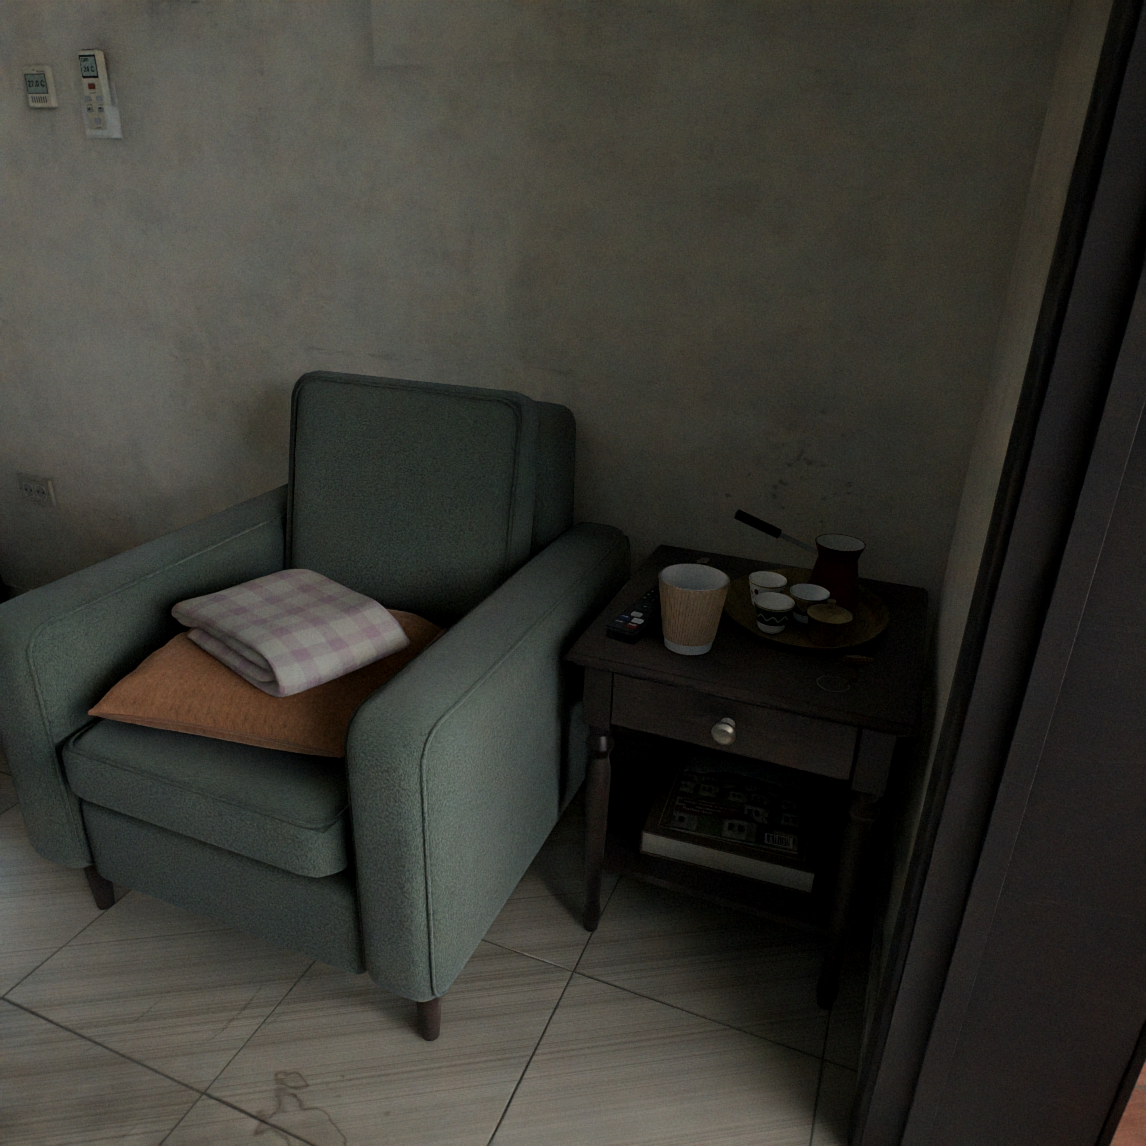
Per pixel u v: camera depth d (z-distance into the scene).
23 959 1.434
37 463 2.339
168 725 1.247
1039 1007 0.973
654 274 1.544
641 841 1.466
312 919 1.235
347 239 1.747
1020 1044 1.000
